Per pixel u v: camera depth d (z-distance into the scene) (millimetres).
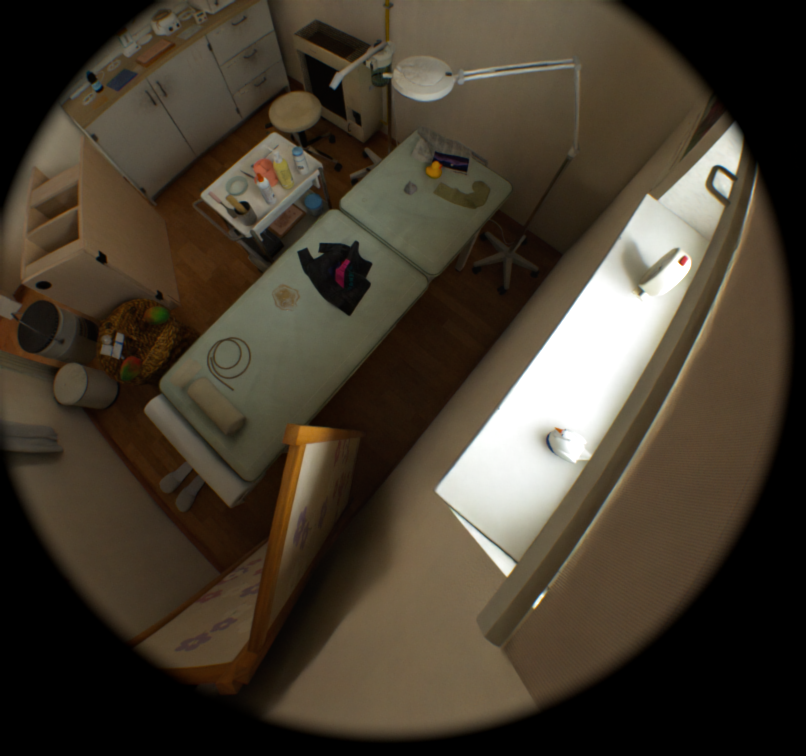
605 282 676
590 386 621
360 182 1733
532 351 878
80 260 1453
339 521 1377
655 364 235
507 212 2368
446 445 1001
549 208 2081
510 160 2003
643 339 644
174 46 1813
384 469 1991
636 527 167
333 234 1637
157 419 1466
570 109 1510
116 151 1964
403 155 1758
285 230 1840
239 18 1979
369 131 2444
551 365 632
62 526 1200
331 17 1974
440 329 2215
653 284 603
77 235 1610
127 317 1693
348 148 2604
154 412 1472
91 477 1614
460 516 564
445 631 274
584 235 1852
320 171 1556
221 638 619
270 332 1507
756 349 167
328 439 796
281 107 2094
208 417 1409
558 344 642
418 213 1669
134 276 1777
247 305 1542
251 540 1884
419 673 252
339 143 2618
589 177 1723
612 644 123
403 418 2067
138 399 2097
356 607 550
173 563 1583
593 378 625
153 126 2056
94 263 1512
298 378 1453
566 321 654
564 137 1647
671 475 171
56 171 2043
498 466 585
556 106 1546
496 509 567
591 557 181
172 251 2377
